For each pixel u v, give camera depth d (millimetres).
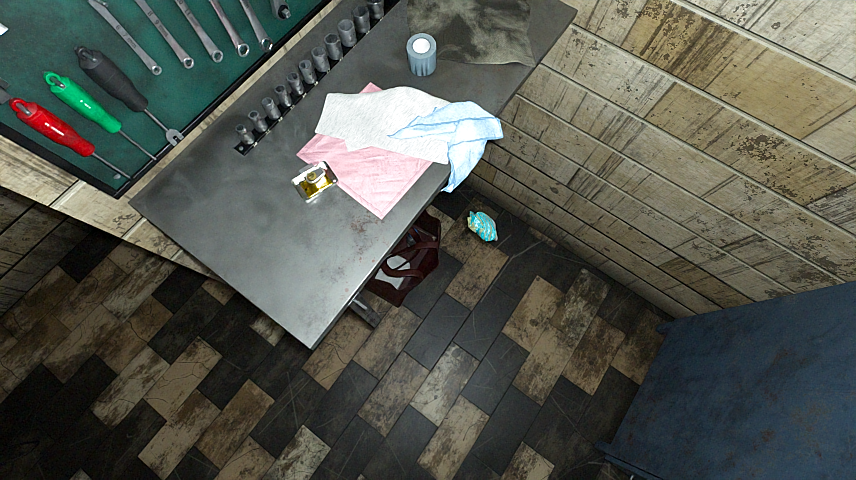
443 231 1778
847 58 634
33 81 459
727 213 1037
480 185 1767
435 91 752
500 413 1537
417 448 1496
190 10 562
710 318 1318
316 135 718
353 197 679
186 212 669
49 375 1572
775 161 844
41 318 1644
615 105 980
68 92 471
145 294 1678
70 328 1631
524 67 771
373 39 791
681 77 823
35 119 459
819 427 755
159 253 807
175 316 1650
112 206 657
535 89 1101
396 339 1625
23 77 450
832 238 908
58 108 496
